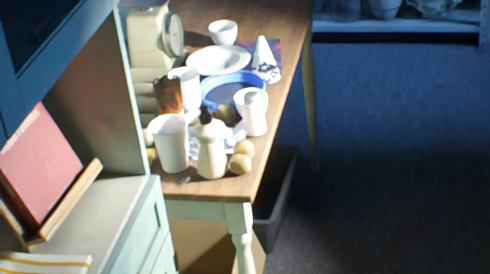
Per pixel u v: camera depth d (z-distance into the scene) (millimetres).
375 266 2695
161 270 1749
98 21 1386
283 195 2806
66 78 1606
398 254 2733
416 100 3546
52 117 1666
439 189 3006
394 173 3117
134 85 2216
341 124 3444
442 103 3504
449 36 3942
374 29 3959
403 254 2730
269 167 3109
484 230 2789
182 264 2710
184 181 1871
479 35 3908
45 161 1561
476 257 2680
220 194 1836
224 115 2059
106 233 1549
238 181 1870
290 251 2801
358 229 2862
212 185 1867
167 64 2324
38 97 1182
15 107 1117
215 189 1853
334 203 2999
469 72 3704
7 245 1547
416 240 2782
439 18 3944
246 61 2268
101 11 1397
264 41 2282
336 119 3481
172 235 2646
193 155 1974
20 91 1130
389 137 3326
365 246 2784
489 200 2922
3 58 1081
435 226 2833
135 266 1616
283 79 2249
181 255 2689
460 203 2925
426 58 3854
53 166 1577
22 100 1136
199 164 1876
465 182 3025
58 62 1242
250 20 2592
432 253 2719
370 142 3309
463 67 3748
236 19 2609
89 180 1628
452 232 2798
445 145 3238
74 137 1684
